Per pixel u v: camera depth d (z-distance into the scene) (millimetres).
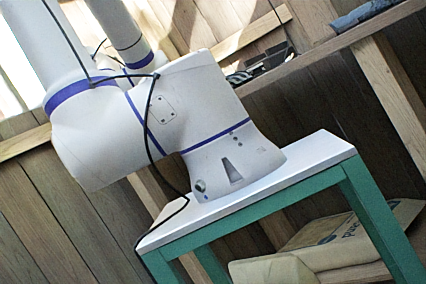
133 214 2186
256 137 1147
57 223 1986
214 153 1122
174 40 2453
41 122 2052
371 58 1347
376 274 1726
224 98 1124
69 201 2036
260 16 2154
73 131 1130
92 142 1116
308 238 2076
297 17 1734
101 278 2033
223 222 1021
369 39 1329
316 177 990
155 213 2108
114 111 1124
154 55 1669
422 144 1373
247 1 2157
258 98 2337
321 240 1987
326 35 1696
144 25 2432
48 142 2047
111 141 1115
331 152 1014
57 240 1969
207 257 1428
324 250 1907
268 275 1598
